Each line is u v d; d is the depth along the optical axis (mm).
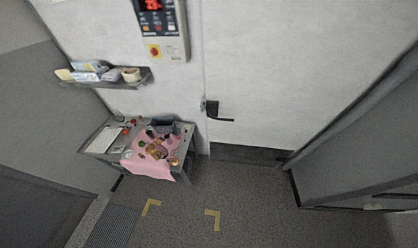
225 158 1521
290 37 486
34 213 780
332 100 682
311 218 1176
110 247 1011
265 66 597
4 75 523
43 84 695
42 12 573
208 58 608
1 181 619
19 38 554
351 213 1180
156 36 551
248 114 874
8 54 525
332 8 391
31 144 663
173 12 472
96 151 923
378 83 625
